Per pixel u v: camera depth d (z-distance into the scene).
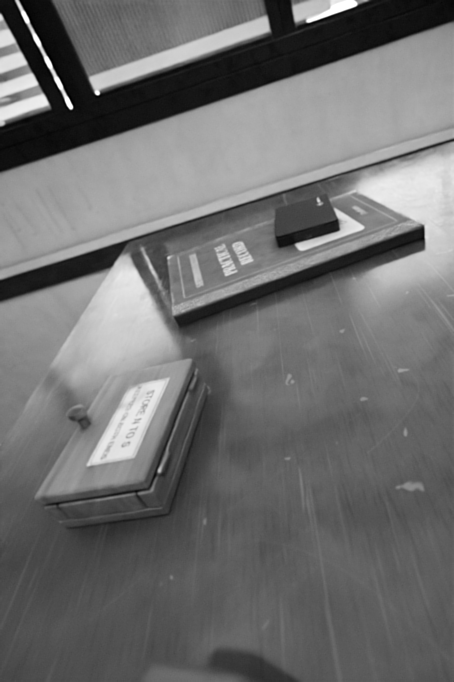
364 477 0.238
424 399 0.272
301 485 0.245
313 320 0.381
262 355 0.359
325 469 0.250
